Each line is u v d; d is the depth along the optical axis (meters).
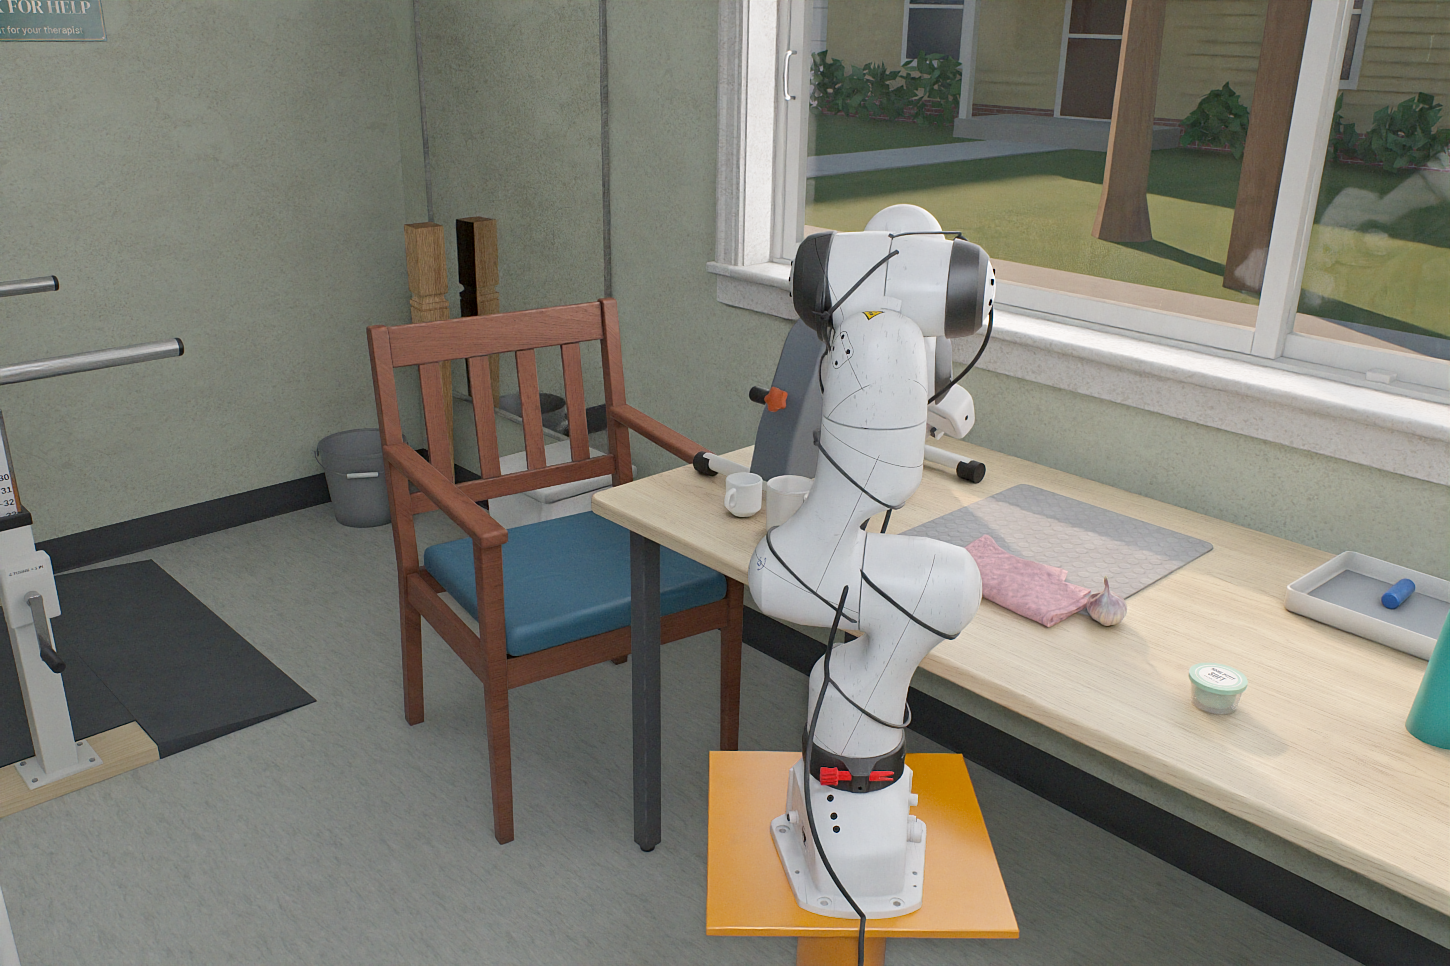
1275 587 1.833
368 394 4.037
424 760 2.662
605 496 2.130
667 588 2.431
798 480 1.983
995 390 2.428
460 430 4.022
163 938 2.143
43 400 3.359
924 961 2.122
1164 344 2.243
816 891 1.360
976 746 2.684
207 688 2.886
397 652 3.104
